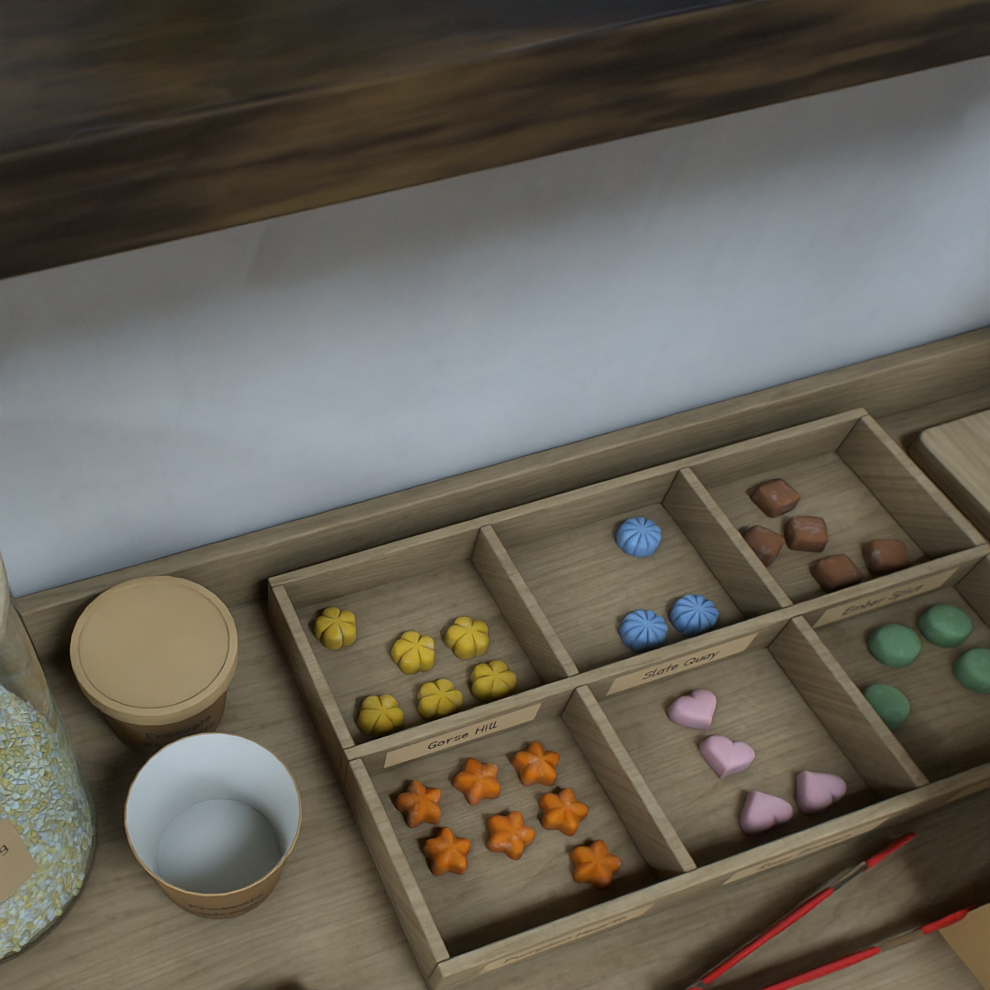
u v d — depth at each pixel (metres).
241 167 0.210
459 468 0.671
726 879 0.560
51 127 0.195
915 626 0.667
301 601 0.671
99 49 0.209
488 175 0.481
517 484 0.681
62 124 0.196
